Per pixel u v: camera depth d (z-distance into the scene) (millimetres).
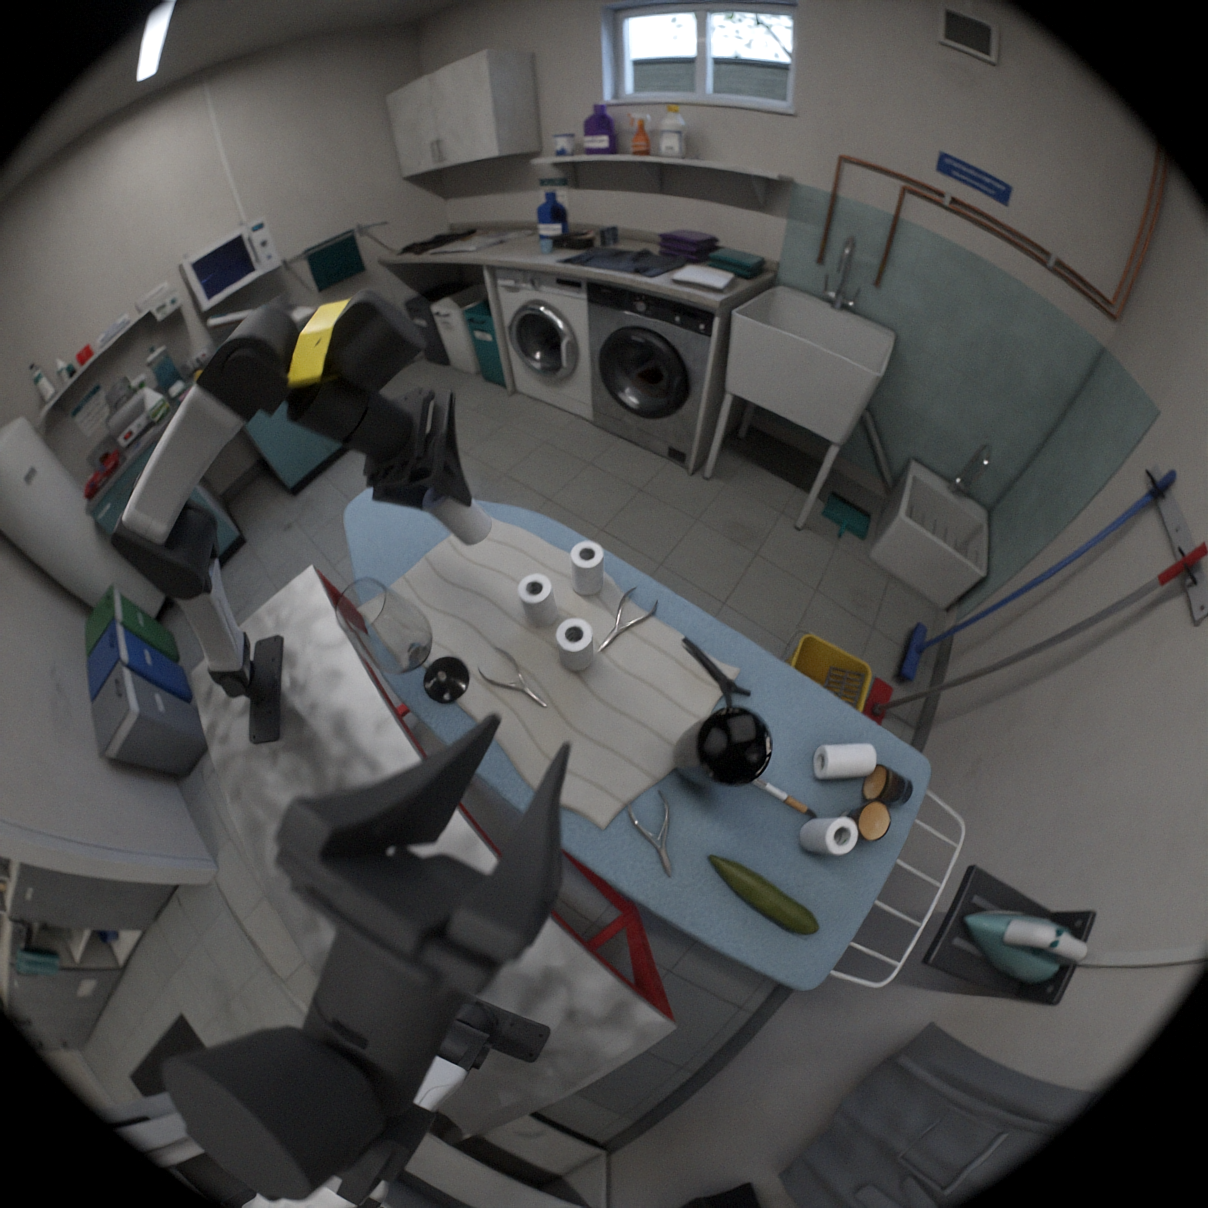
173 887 836
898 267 1005
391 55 801
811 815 423
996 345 917
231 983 711
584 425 2164
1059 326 635
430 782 151
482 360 2318
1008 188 419
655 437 1927
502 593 614
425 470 342
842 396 1145
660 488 1897
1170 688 204
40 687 588
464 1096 247
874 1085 220
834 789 443
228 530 1697
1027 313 720
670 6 461
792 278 1356
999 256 658
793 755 473
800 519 1700
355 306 214
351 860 105
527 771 480
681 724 504
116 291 737
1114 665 397
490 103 1007
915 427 1459
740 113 834
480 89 939
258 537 1892
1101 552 542
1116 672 384
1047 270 532
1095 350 552
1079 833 300
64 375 665
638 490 1895
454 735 507
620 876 411
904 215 820
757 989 838
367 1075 61
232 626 427
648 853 424
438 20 637
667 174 1255
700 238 1313
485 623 588
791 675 530
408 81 1045
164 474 221
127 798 791
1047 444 954
